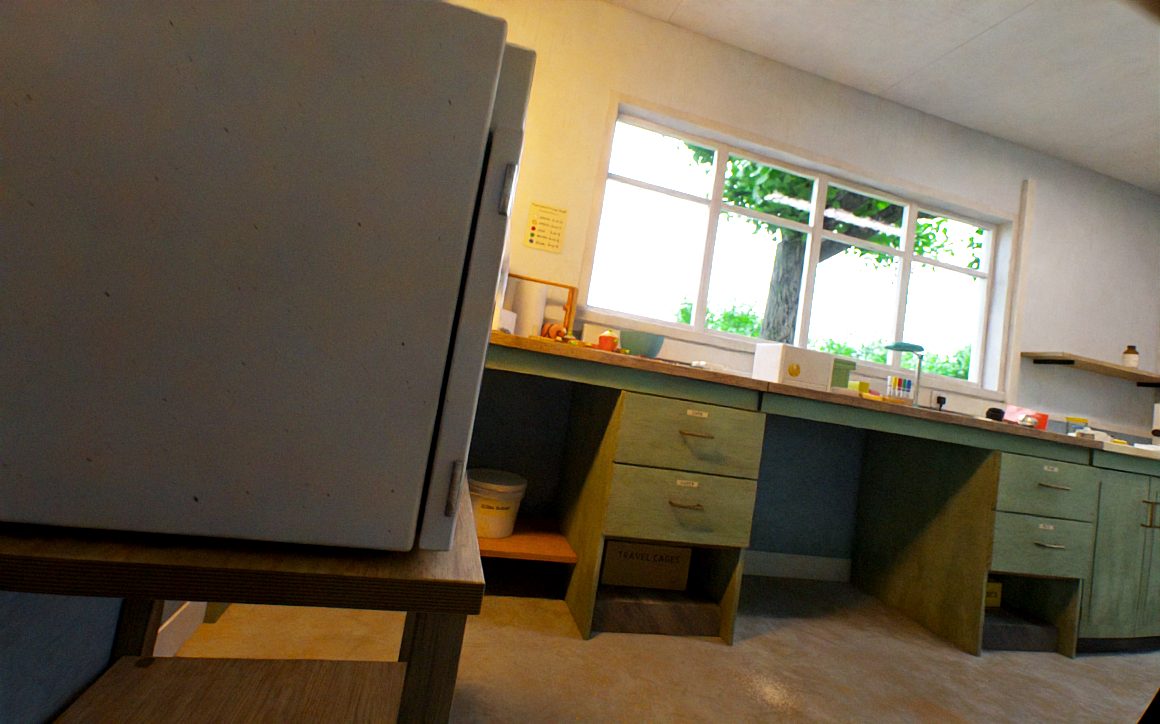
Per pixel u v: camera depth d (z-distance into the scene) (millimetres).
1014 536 1841
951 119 2624
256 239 422
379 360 441
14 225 383
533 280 1965
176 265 407
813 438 2364
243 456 413
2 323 379
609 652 1420
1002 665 1767
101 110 399
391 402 442
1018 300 2662
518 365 1454
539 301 1844
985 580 1825
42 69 391
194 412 406
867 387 2209
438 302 456
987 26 2002
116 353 395
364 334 439
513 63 516
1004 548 1827
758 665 1486
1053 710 1506
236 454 412
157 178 406
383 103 451
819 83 2453
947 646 1847
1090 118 2441
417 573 432
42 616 687
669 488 1525
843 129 2477
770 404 1647
